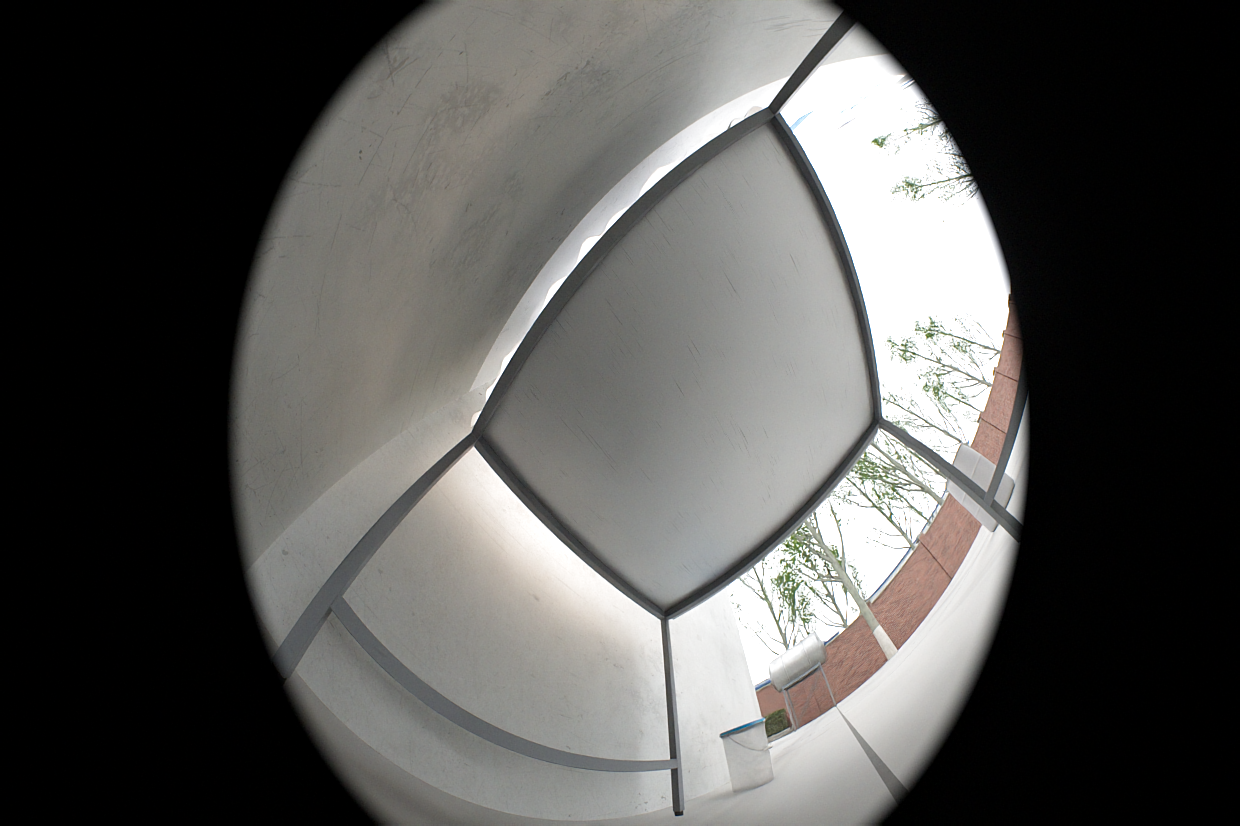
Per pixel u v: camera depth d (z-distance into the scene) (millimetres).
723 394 686
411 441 611
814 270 521
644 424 726
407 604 361
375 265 186
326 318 128
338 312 150
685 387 683
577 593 961
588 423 728
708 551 924
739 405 697
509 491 963
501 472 760
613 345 644
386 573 345
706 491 812
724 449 752
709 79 344
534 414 720
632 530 879
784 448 748
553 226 653
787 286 554
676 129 574
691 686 1114
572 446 757
